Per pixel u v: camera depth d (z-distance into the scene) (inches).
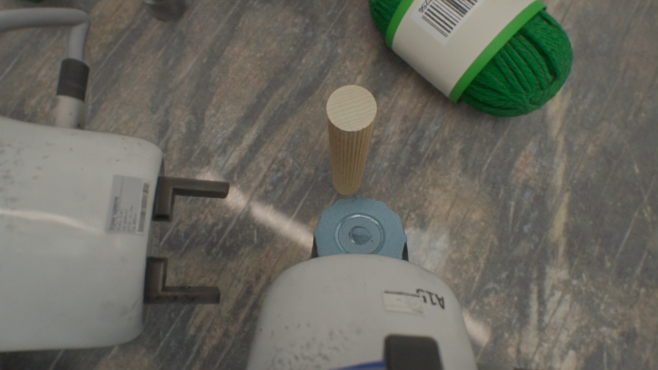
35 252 4.10
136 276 4.53
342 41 11.35
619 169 9.97
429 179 10.20
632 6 11.08
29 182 4.23
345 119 5.78
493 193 10.01
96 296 4.33
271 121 10.86
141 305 4.70
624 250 9.48
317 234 5.98
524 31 8.21
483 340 9.17
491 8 8.23
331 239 5.92
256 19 11.71
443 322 4.50
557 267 9.47
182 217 10.33
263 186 10.41
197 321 9.66
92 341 4.60
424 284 4.87
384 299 4.49
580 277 9.39
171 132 10.96
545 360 8.99
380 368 3.07
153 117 11.11
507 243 9.68
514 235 9.72
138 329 4.88
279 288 5.13
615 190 9.85
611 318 9.13
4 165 4.22
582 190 9.89
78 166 4.50
